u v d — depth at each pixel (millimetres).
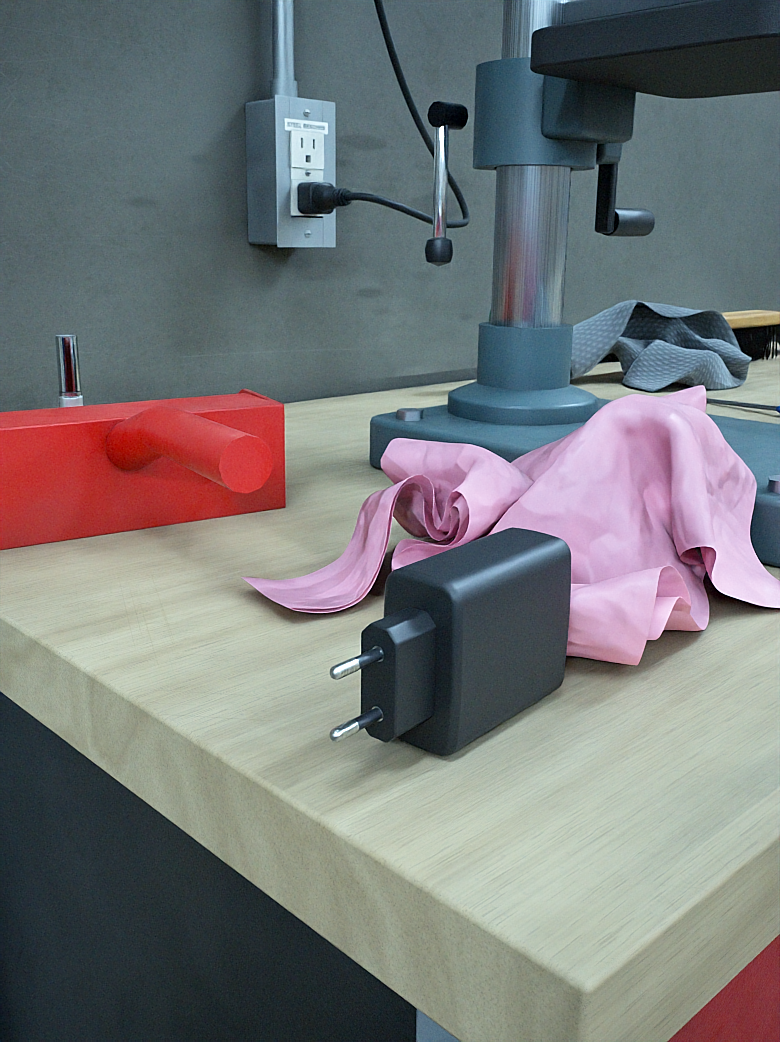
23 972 701
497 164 637
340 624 409
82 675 367
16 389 769
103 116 772
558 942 226
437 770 299
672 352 1081
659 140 1275
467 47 1017
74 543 511
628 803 283
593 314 1254
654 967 233
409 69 971
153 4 781
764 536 486
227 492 559
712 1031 341
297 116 839
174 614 418
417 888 248
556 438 616
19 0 713
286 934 440
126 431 489
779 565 486
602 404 745
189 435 429
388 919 259
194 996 515
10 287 750
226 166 855
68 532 514
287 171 843
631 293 1301
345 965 411
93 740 370
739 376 1102
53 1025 676
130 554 494
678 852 260
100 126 772
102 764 368
